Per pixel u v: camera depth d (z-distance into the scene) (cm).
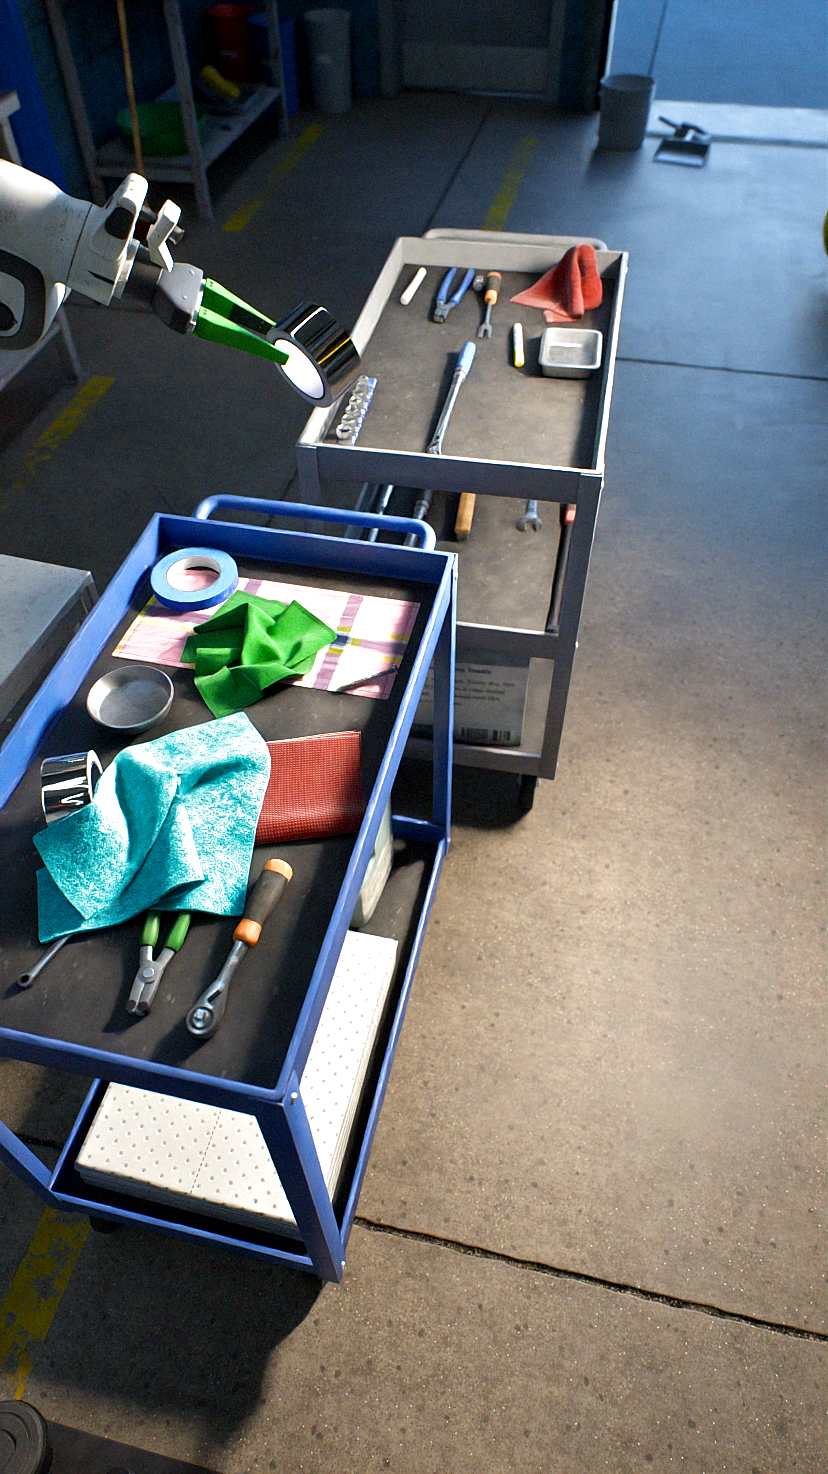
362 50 530.2
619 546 278.6
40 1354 150.0
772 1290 154.4
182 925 102.5
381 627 134.2
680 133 496.2
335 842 110.8
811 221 425.6
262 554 144.8
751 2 667.5
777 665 246.1
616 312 179.8
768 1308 152.7
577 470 146.6
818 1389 145.7
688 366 345.7
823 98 533.3
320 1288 150.1
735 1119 172.0
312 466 154.9
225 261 407.2
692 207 437.5
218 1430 143.4
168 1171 143.6
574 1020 184.6
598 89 517.3
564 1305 153.4
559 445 159.8
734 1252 158.0
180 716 123.9
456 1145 169.7
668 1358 148.5
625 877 205.4
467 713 201.1
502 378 174.1
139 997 97.4
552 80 519.0
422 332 185.8
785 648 250.1
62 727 123.0
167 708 120.4
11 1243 160.4
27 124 395.0
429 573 140.1
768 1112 172.7
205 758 116.5
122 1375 148.1
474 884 204.7
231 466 307.8
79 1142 152.6
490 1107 174.0
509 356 179.3
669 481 299.2
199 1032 94.3
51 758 107.1
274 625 132.5
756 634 253.7
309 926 103.7
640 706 237.5
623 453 309.5
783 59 581.0
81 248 99.2
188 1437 142.9
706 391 333.6
